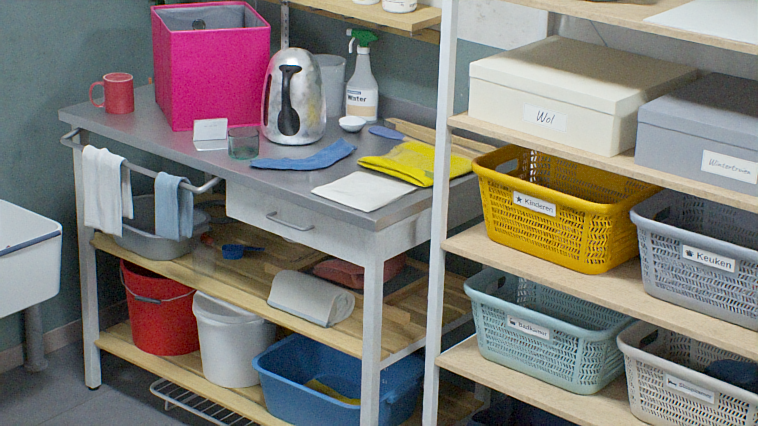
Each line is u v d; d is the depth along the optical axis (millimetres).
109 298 4768
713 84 3224
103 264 4705
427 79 3955
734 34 2883
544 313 3756
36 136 4350
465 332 4132
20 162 4330
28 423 4225
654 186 3329
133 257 4113
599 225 3256
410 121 4016
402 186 3582
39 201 4426
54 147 4414
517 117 3284
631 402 3368
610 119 3119
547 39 3529
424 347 4253
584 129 3171
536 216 3362
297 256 4118
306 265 4033
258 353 4072
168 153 3809
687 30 2920
